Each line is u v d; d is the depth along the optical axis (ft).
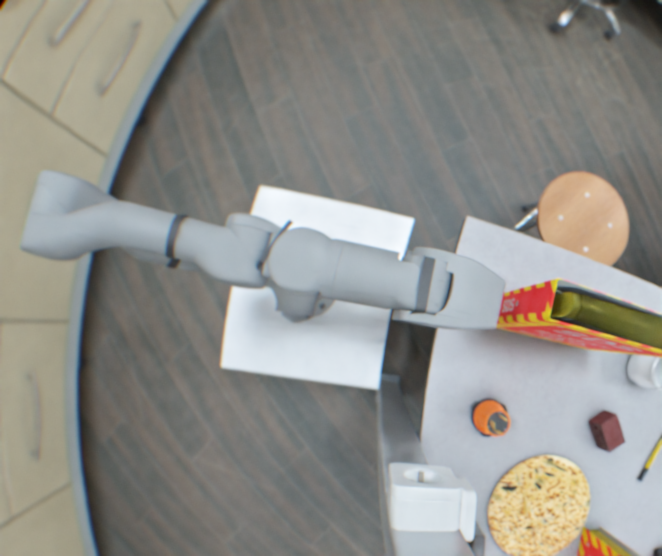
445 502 0.983
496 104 4.044
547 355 2.519
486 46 3.656
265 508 2.981
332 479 3.588
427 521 0.951
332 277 0.914
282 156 2.491
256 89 1.943
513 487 2.451
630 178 5.692
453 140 3.837
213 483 2.491
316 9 1.970
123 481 1.558
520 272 2.294
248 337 1.325
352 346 1.763
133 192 1.240
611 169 5.435
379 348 1.874
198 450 2.348
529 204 4.730
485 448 2.327
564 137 4.813
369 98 2.958
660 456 3.353
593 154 5.179
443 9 3.053
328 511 3.562
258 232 0.714
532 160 4.600
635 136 5.589
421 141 3.578
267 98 2.089
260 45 1.717
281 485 3.132
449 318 1.218
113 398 1.464
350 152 3.044
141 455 1.768
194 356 2.243
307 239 0.817
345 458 3.689
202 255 0.573
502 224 4.553
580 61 4.618
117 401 1.508
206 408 2.409
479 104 3.898
